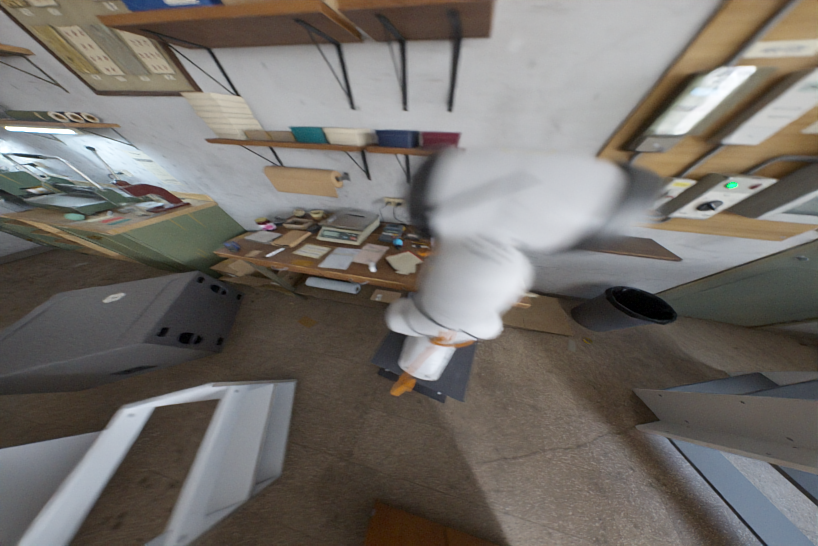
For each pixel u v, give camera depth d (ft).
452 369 1.850
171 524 1.949
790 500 2.572
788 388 2.527
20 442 2.826
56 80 2.989
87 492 1.543
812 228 2.519
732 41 1.489
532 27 1.652
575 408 3.359
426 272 0.598
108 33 2.287
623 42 1.622
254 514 2.366
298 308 4.992
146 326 3.010
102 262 6.332
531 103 2.072
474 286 0.433
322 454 2.809
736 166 2.135
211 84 2.574
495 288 0.429
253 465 2.298
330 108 2.524
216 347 3.899
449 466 2.744
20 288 5.299
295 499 2.468
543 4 1.546
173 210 4.362
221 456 1.966
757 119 1.713
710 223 2.741
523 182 0.400
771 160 2.003
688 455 2.599
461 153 0.456
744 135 1.809
